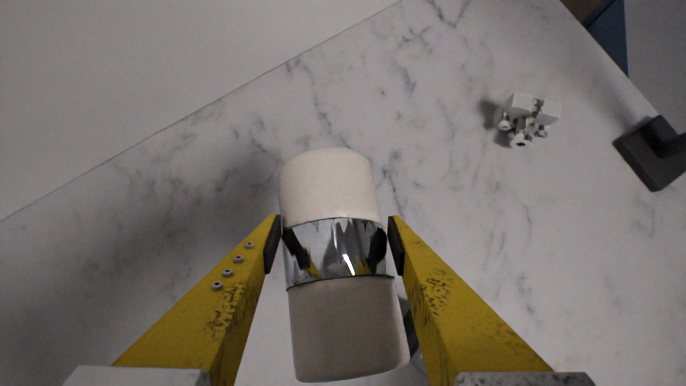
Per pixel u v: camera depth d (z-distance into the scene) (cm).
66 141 29.8
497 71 38.6
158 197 34.6
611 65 39.1
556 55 39.2
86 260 33.1
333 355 12.7
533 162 36.3
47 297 32.3
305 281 14.0
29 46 21.1
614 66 39.1
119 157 35.5
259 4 28.9
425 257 12.5
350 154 16.1
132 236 33.7
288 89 37.5
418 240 13.8
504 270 33.7
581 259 34.1
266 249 13.3
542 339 32.4
